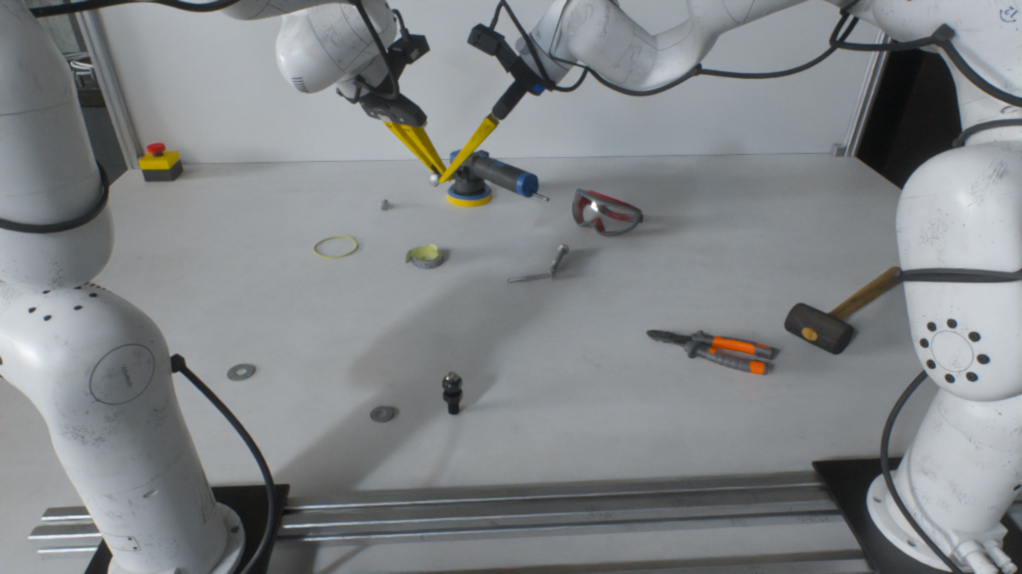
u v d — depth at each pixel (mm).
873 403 901
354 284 1156
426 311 1086
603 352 995
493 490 720
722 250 1268
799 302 1115
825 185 1539
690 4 670
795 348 1006
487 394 913
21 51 370
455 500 709
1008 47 485
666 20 1507
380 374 948
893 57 2092
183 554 582
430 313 1081
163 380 509
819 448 830
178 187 1509
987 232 460
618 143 1670
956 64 492
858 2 657
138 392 484
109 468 501
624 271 1199
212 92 1537
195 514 580
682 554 699
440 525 693
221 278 1170
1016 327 460
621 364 971
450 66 1537
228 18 1449
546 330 1042
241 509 690
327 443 832
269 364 966
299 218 1376
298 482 779
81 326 449
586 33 748
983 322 472
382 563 688
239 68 1510
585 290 1143
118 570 580
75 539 671
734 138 1681
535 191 1324
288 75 705
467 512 695
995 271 457
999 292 462
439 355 986
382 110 881
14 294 477
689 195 1486
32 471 790
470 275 1184
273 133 1602
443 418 872
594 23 743
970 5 485
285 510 700
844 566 643
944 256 487
